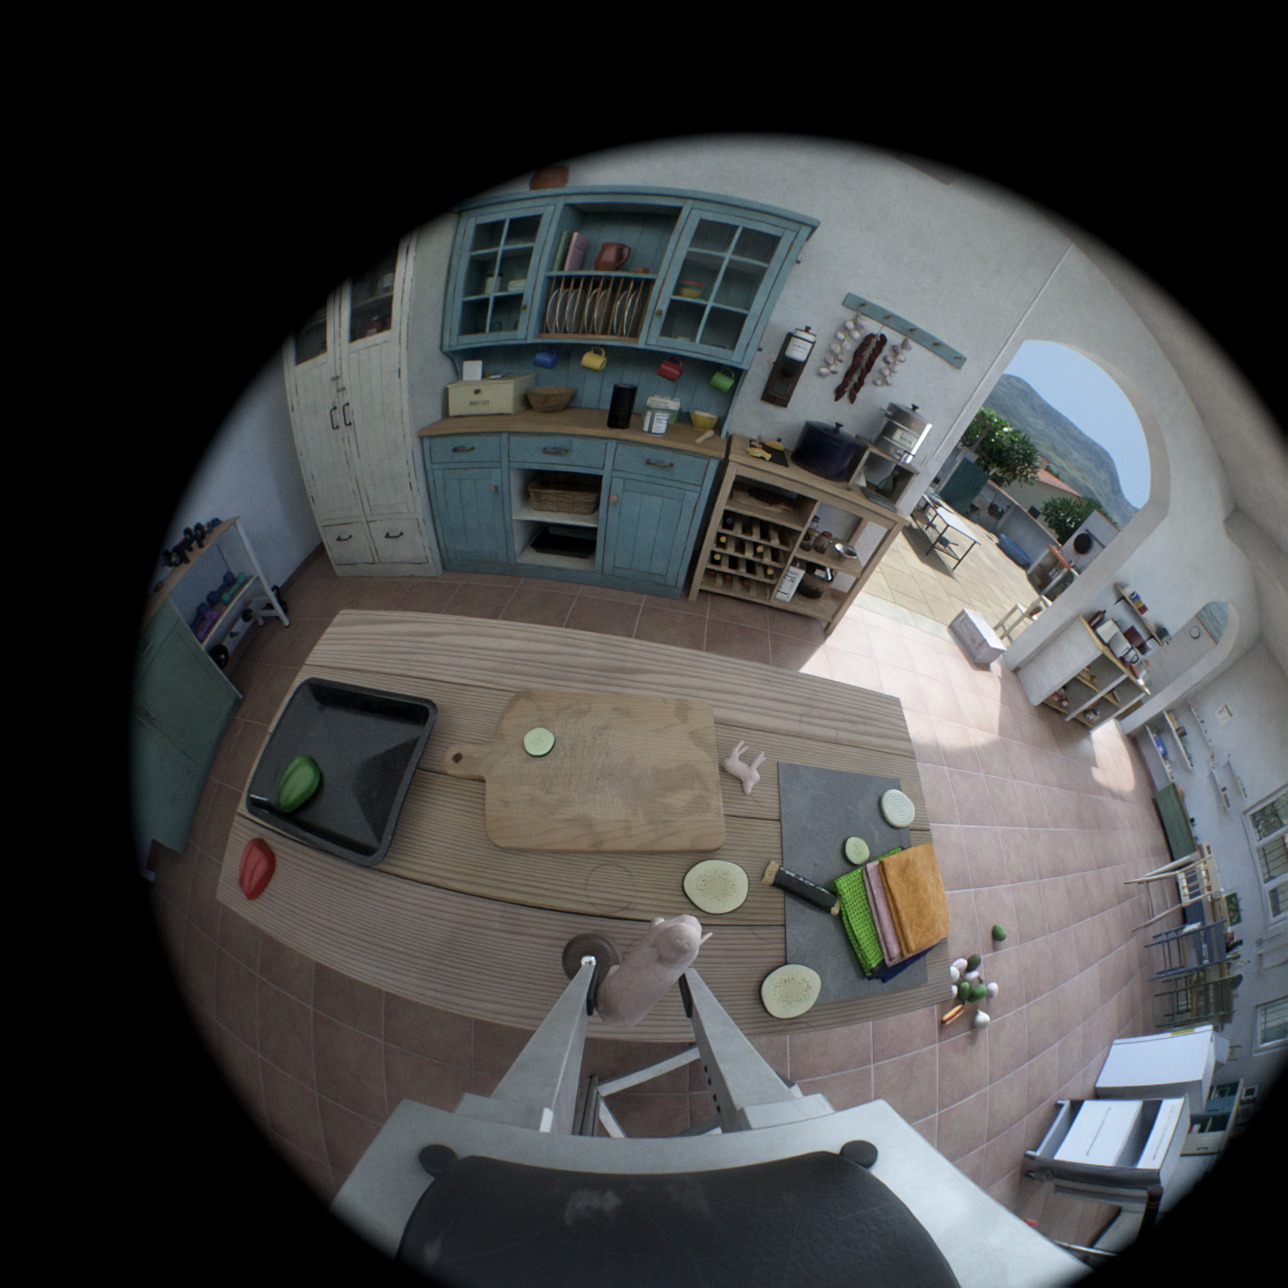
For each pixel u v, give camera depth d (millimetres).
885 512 1506
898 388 1224
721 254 562
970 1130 993
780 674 704
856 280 735
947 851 1733
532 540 1778
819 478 1423
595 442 1167
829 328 986
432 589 1503
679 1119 851
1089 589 2176
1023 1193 749
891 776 671
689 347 941
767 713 647
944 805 1878
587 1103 638
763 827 541
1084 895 1970
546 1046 74
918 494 1762
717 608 2051
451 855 376
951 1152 921
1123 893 2190
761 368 1195
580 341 837
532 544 1684
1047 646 2728
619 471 1307
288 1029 399
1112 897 2098
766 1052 1056
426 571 1493
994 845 1869
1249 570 1204
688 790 513
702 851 488
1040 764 2476
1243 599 1503
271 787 268
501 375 913
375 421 684
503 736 458
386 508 1088
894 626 2602
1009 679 2956
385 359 458
